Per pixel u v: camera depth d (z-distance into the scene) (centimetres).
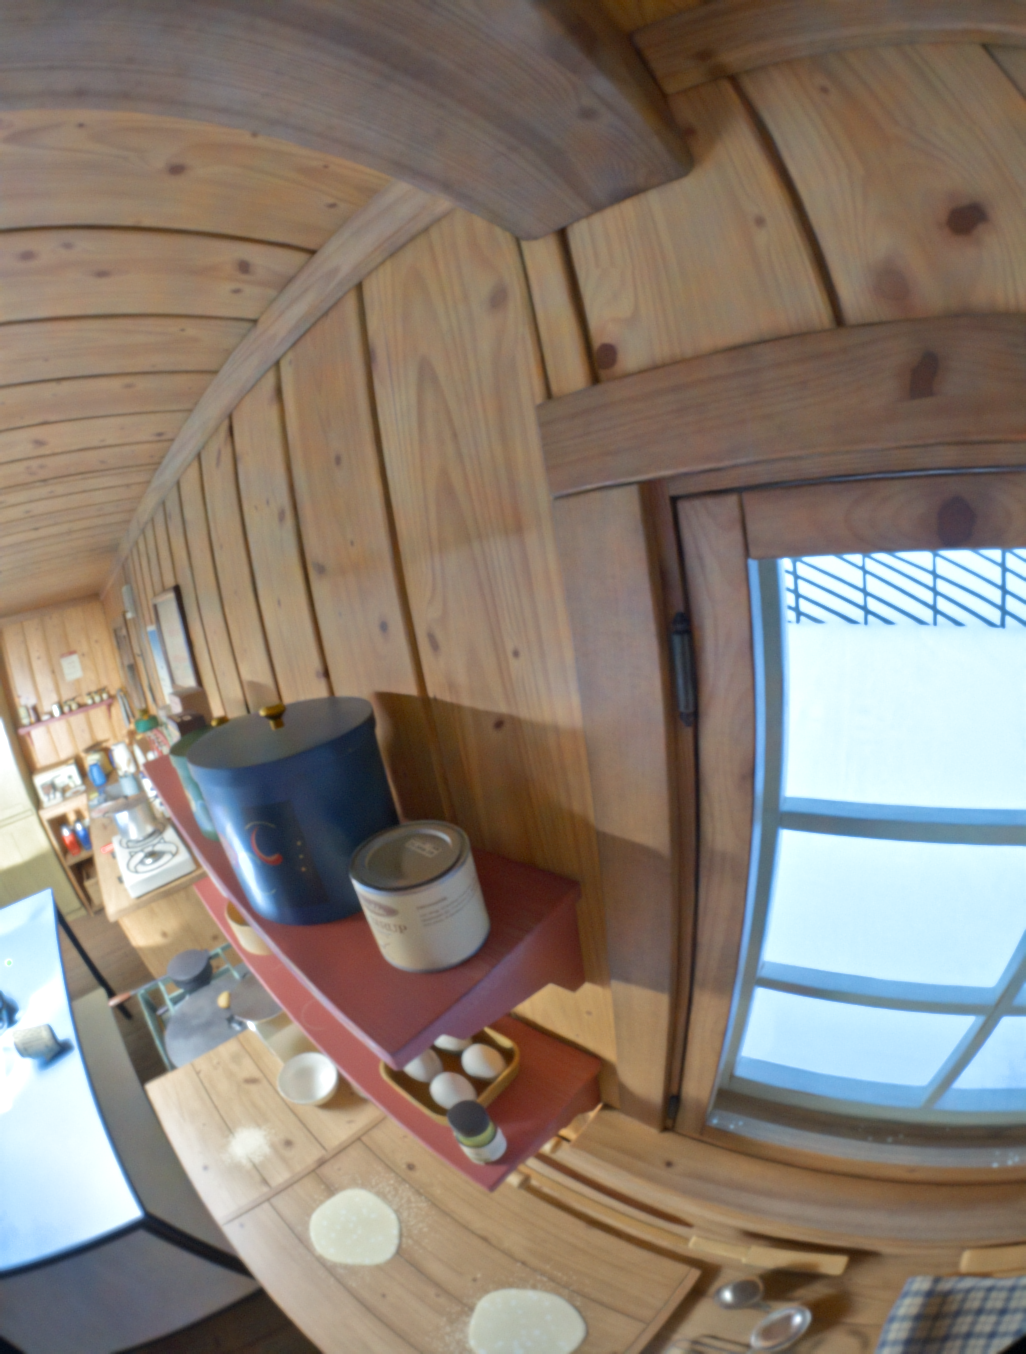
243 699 79.9
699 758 28.3
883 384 15.5
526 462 30.5
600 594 28.0
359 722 37.7
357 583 46.0
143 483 92.5
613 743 30.0
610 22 11.7
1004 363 11.3
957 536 16.2
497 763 39.6
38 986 82.0
